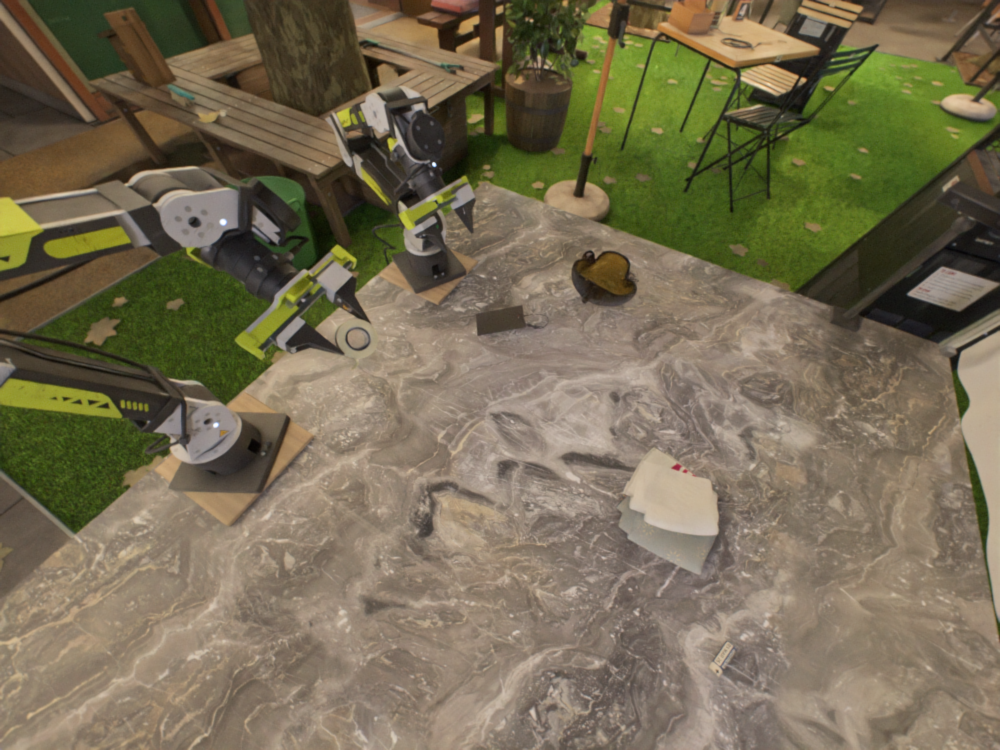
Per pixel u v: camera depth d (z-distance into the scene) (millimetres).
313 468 630
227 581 534
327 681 478
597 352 801
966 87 4090
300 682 476
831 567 583
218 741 444
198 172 413
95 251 333
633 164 2830
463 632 513
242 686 472
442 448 661
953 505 649
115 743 439
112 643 489
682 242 2309
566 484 636
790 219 2495
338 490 612
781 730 474
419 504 606
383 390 722
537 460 657
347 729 454
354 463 638
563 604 538
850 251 1669
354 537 573
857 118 3503
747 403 746
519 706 473
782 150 3076
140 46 2009
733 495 640
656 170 2780
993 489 655
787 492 647
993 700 502
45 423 1453
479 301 868
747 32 2319
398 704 469
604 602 541
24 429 1442
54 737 440
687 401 742
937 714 491
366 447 655
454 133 2509
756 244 2321
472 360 772
